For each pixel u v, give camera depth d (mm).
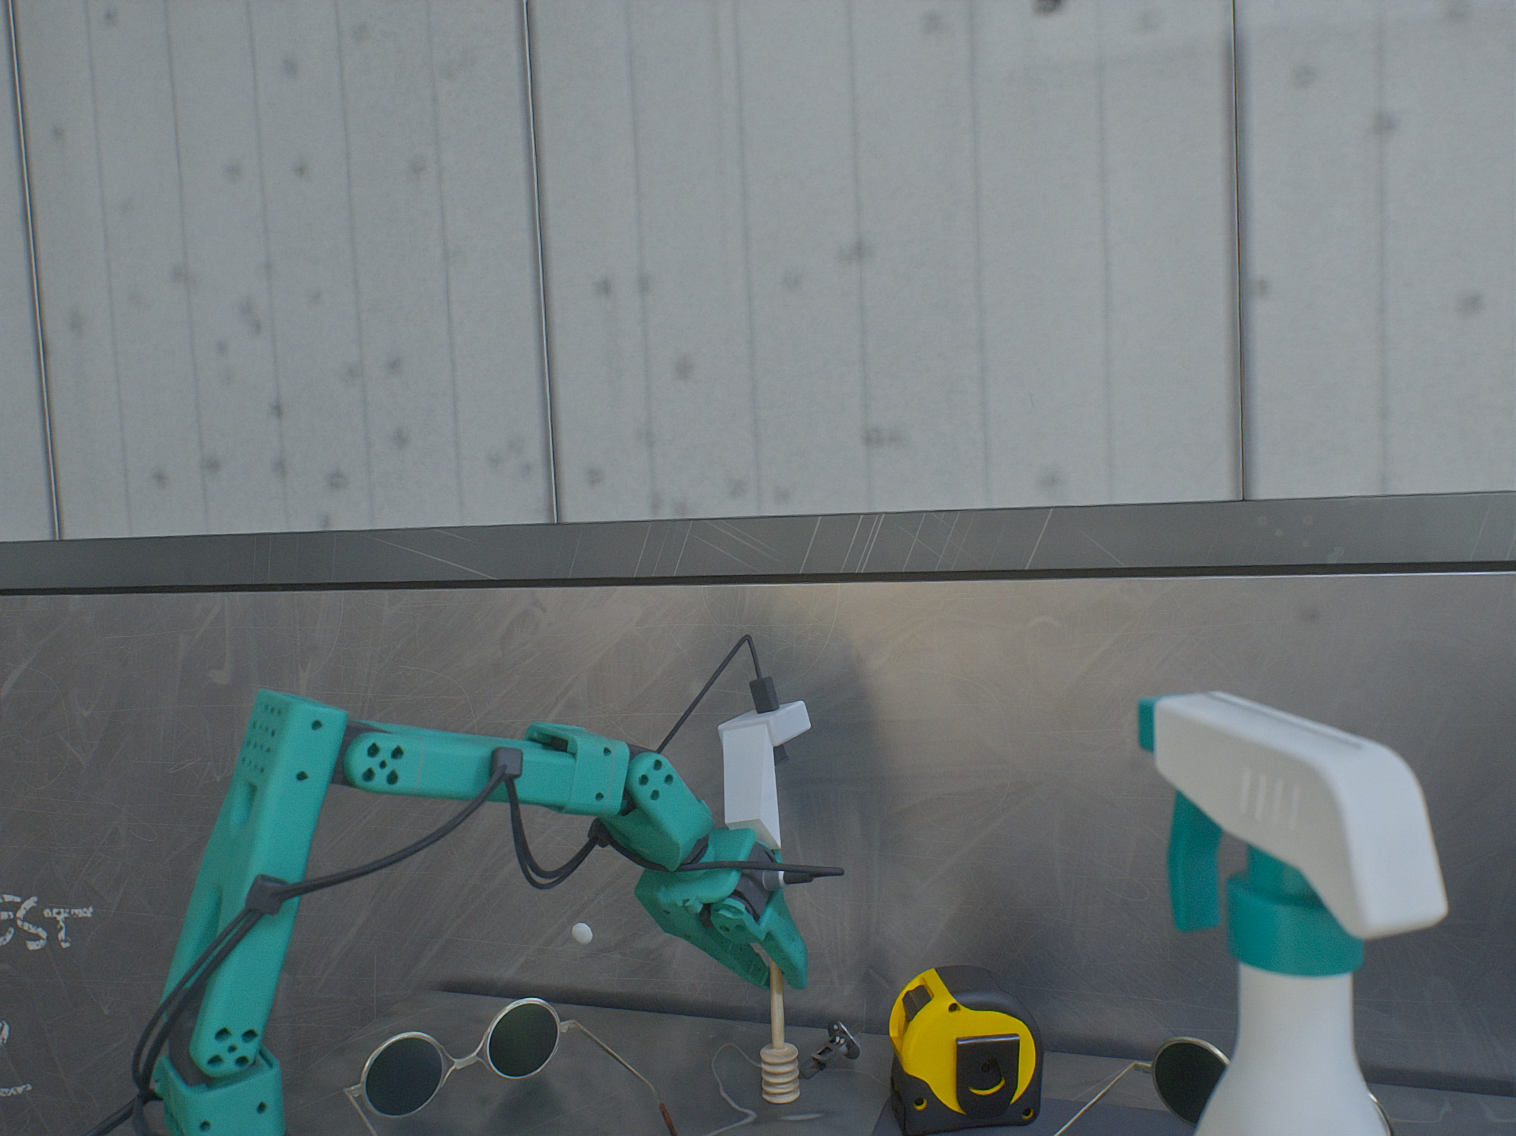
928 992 645
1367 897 288
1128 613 696
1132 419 687
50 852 956
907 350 721
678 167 755
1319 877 301
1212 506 676
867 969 761
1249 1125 322
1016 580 714
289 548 862
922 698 736
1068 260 690
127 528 907
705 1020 778
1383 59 634
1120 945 713
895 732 743
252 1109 481
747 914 615
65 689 938
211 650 893
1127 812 705
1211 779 338
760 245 743
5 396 932
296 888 469
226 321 865
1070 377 695
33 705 949
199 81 855
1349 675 664
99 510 913
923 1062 623
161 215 874
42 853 958
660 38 751
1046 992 728
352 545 846
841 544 741
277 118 839
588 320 781
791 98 730
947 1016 622
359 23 813
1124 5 670
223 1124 475
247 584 876
